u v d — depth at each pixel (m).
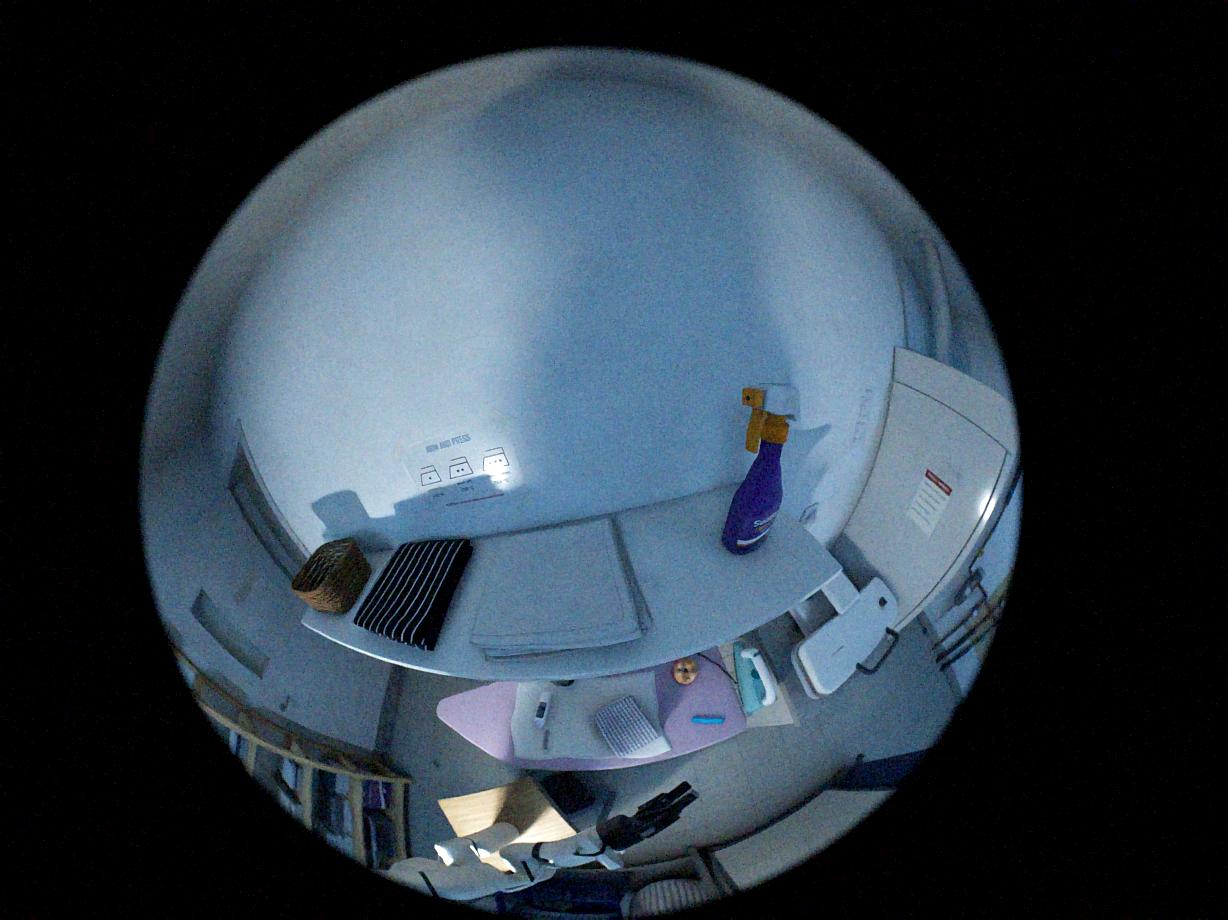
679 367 0.273
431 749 0.641
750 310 0.221
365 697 0.673
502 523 0.392
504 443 0.313
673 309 0.230
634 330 0.245
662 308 0.229
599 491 0.372
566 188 0.125
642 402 0.298
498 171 0.091
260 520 0.435
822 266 0.135
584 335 0.246
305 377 0.190
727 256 0.177
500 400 0.281
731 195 0.102
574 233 0.170
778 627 0.552
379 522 0.372
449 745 0.711
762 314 0.222
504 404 0.285
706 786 0.343
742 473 0.378
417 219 0.115
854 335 0.201
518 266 0.190
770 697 0.303
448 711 0.485
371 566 0.366
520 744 0.400
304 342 0.155
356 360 0.210
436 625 0.230
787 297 0.197
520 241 0.170
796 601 0.168
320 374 0.200
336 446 0.273
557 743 0.404
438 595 0.256
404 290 0.177
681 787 0.119
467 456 0.317
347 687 0.589
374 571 0.351
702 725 0.367
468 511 0.373
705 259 0.185
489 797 0.207
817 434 0.341
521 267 0.191
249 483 0.383
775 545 0.243
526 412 0.294
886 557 0.334
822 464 0.389
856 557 0.514
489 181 0.101
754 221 0.126
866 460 0.406
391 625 0.203
